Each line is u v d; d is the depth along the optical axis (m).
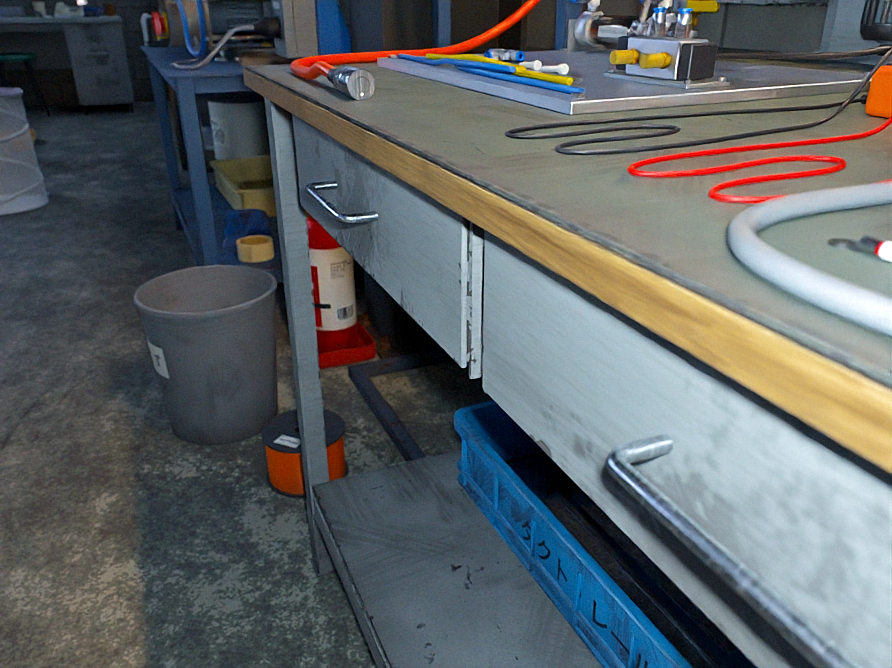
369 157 0.553
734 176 0.392
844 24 0.955
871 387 0.194
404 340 2.126
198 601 1.249
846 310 0.217
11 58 5.853
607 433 0.354
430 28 1.878
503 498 1.105
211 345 1.559
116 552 1.360
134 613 1.227
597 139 0.480
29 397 1.883
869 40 0.928
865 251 0.274
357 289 2.552
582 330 0.358
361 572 1.071
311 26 2.013
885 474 0.219
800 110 0.598
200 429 1.656
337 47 2.043
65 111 6.376
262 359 1.654
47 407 1.837
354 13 1.881
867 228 0.305
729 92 0.639
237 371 1.611
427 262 0.538
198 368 1.579
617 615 0.842
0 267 2.773
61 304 2.443
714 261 0.270
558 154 0.449
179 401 1.633
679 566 0.319
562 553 0.964
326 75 0.754
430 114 0.598
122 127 5.631
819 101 0.643
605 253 0.293
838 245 0.282
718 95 0.636
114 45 6.056
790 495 0.254
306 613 1.222
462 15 1.898
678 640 0.940
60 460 1.629
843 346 0.205
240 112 3.296
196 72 1.982
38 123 5.795
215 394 1.614
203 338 1.547
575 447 0.384
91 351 2.121
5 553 1.362
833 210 0.326
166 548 1.368
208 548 1.367
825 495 0.240
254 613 1.223
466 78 0.748
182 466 1.603
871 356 0.200
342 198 0.723
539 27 1.800
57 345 2.159
